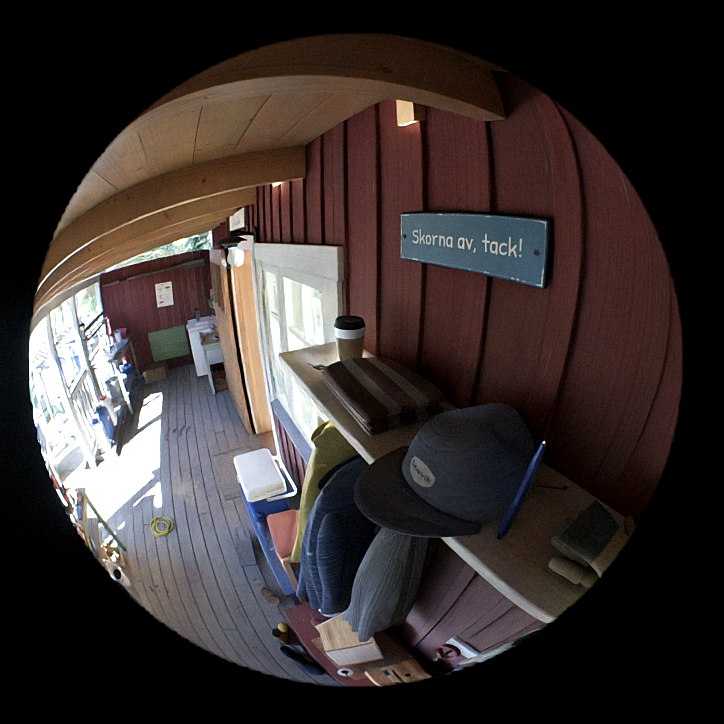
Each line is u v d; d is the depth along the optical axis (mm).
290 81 176
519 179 323
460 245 427
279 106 439
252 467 1788
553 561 203
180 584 1499
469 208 404
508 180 339
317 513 656
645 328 219
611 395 278
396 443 444
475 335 460
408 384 528
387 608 630
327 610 807
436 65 208
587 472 315
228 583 1634
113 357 3285
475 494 288
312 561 705
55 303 1895
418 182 478
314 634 1022
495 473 288
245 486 1632
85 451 2317
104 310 3910
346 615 762
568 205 265
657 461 192
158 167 567
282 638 1144
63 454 2387
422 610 812
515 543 262
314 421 1364
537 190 305
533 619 360
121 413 3553
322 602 781
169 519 2083
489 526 292
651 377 210
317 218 862
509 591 208
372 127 534
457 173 413
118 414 3514
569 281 298
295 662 1060
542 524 277
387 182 568
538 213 318
